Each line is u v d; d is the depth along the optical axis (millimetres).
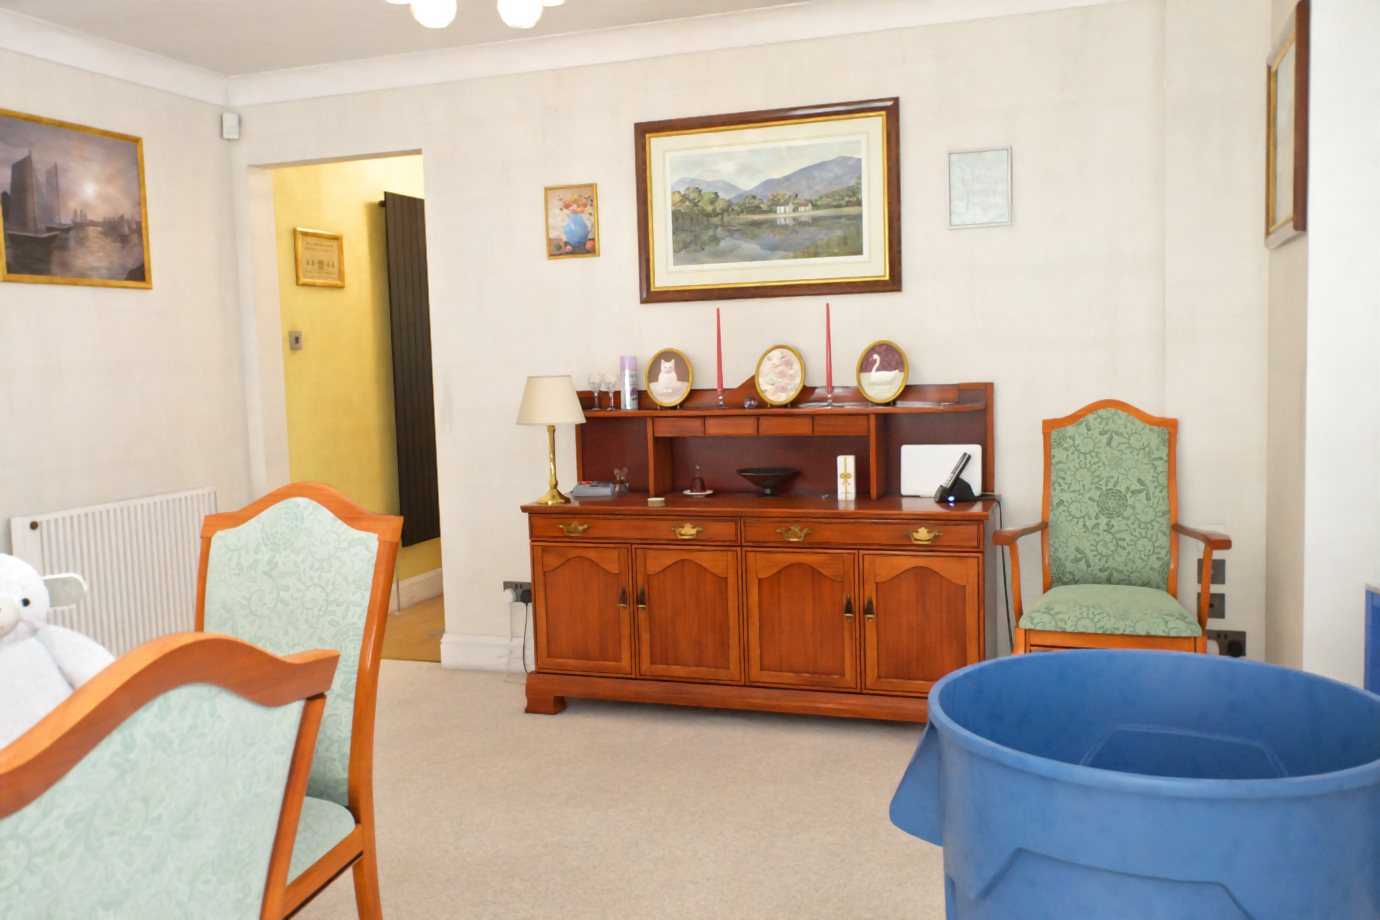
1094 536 3940
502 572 4954
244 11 4140
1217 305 3927
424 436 6358
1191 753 1919
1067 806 1452
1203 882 1397
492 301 4856
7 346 4152
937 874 2944
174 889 1133
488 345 4881
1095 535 3939
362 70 4915
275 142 5127
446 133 4856
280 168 5409
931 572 3889
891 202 4268
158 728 1049
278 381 5385
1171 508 3893
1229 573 3989
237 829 1197
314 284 5605
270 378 5333
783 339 4473
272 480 5346
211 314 5093
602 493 4540
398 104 4916
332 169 5770
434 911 2829
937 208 4246
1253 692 1866
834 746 3916
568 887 2935
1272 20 3778
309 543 2326
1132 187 4030
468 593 5017
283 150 5118
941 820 1732
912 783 1802
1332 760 1754
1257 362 3904
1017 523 4254
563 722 4263
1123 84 4011
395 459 6276
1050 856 1478
